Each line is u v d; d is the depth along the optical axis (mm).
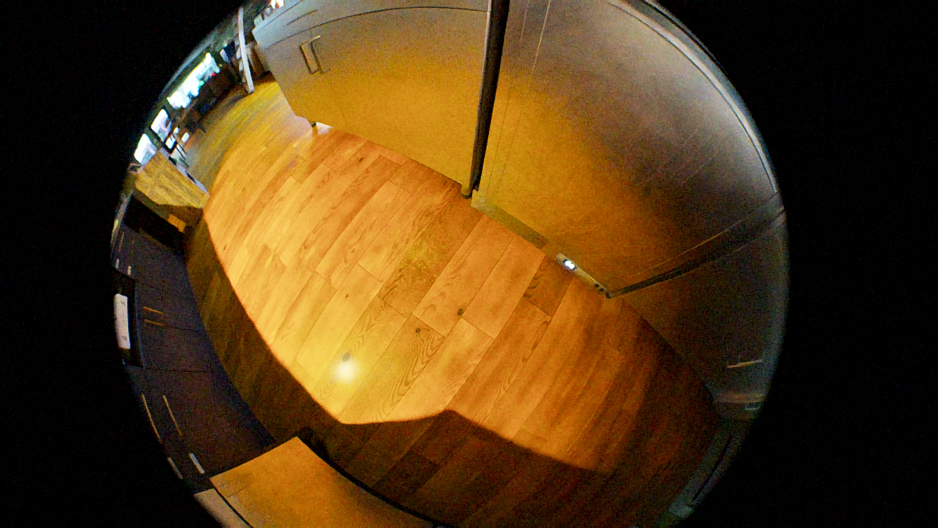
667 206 277
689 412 580
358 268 810
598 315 766
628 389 679
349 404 683
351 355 731
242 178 967
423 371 722
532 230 721
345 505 347
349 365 721
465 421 676
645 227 364
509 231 847
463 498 576
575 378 707
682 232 281
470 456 637
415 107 497
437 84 389
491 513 543
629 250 456
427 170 918
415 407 689
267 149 1020
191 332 527
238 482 144
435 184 898
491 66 312
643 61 105
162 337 280
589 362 721
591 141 310
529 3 122
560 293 789
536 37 184
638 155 256
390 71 398
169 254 573
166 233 642
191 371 382
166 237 653
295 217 870
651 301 516
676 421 583
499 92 337
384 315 768
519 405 689
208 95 1532
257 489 178
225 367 673
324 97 617
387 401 692
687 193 216
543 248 766
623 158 287
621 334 743
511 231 847
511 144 451
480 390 706
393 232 844
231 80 1959
